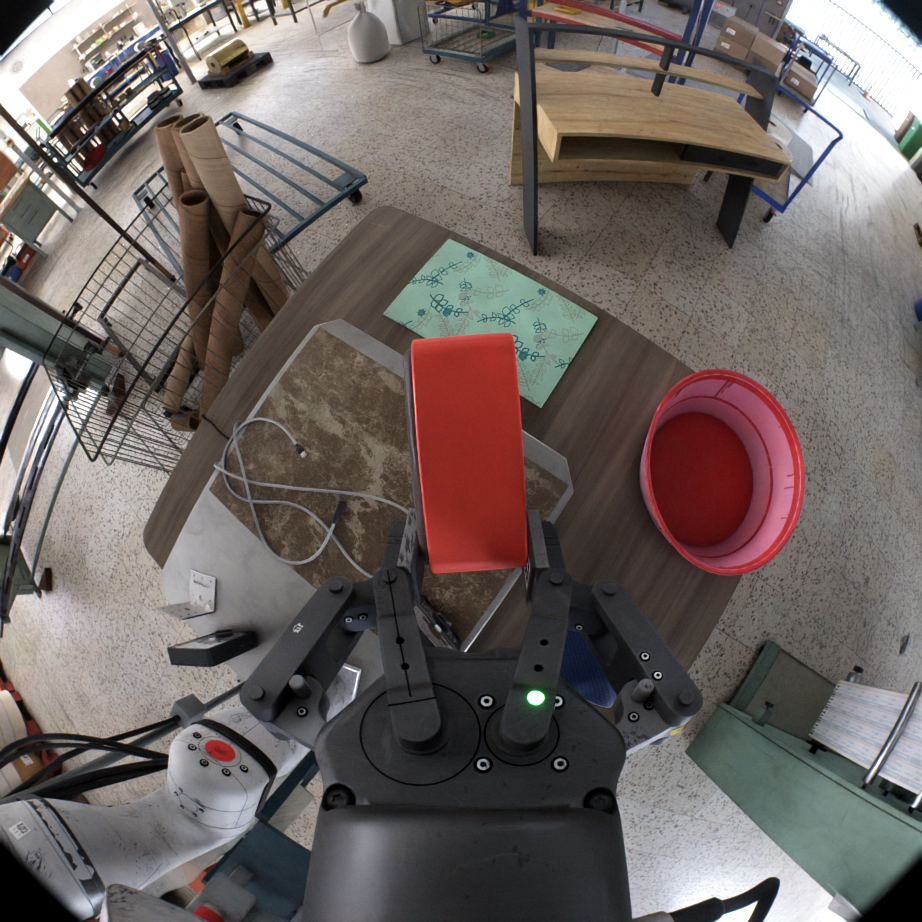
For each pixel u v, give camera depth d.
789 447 0.574
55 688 1.364
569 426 0.701
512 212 1.829
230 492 0.580
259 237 0.896
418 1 2.009
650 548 0.654
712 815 1.173
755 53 1.996
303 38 2.645
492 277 0.762
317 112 2.146
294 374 0.614
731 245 1.749
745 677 1.343
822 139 2.132
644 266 1.745
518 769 0.076
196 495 0.702
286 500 0.575
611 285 1.725
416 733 0.078
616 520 0.666
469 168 1.912
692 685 0.091
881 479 1.473
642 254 1.761
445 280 0.764
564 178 1.846
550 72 1.148
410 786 0.072
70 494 1.633
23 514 1.090
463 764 0.078
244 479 0.573
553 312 0.742
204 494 0.582
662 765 1.282
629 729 0.088
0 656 1.377
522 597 0.648
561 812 0.052
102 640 1.455
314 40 2.589
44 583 1.461
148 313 1.835
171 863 0.117
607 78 1.141
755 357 1.636
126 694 1.391
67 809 0.076
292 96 2.250
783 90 0.921
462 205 1.849
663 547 0.653
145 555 1.551
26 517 1.113
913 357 1.613
